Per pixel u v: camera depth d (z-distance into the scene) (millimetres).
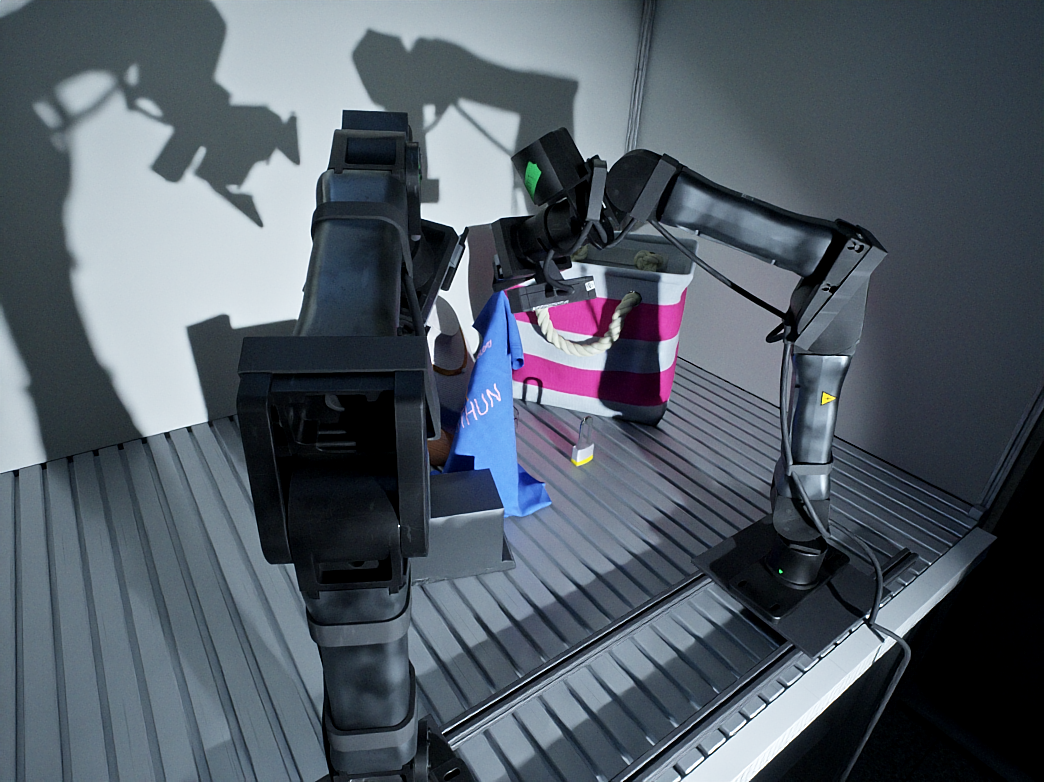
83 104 851
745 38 1167
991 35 874
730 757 646
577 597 820
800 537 776
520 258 760
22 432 976
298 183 1058
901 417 1102
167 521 923
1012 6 848
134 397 1050
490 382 872
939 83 936
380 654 384
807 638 749
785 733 681
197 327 1062
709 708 668
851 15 1011
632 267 1327
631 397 1187
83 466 1008
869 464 1138
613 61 1330
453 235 609
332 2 974
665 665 735
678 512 984
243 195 1016
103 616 756
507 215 1338
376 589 348
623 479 1053
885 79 994
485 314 888
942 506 1034
